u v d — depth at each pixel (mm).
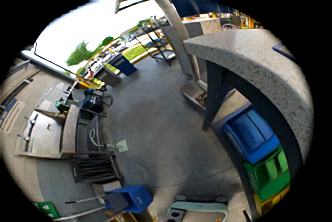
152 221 495
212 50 55
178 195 596
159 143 965
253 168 188
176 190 660
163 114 1069
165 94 1161
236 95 694
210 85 156
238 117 386
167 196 661
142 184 856
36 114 653
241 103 648
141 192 644
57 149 819
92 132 1374
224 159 588
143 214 614
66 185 553
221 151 632
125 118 1382
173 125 960
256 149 260
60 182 512
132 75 1854
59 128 1039
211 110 260
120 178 1038
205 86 210
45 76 896
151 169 890
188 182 652
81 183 780
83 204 474
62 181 552
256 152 238
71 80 1640
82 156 1175
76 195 536
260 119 284
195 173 665
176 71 1224
